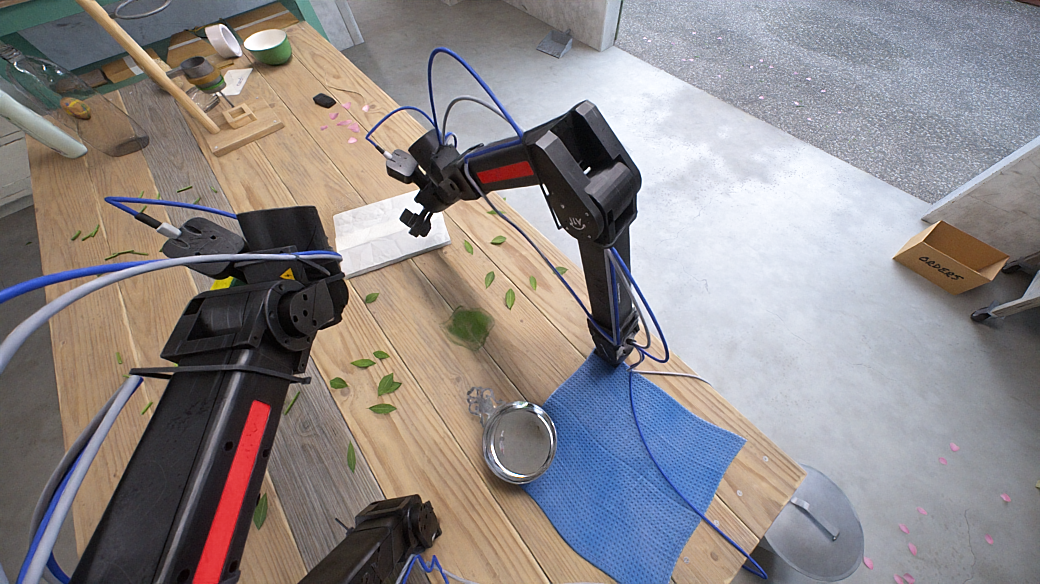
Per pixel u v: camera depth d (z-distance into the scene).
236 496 0.192
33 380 1.605
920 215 1.863
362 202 0.852
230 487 0.190
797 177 2.036
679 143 2.224
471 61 2.809
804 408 1.408
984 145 2.100
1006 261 1.699
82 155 0.984
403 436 0.581
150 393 0.635
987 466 1.285
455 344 0.658
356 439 0.582
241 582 0.494
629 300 0.485
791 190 1.988
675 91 2.498
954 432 1.344
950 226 1.649
